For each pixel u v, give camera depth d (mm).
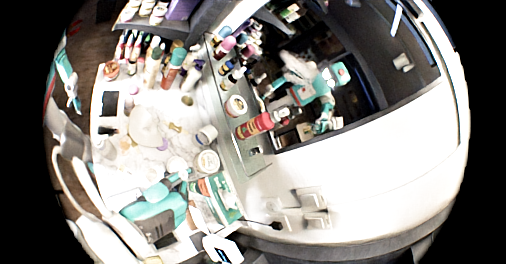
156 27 361
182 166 472
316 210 329
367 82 213
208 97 601
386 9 119
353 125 247
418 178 126
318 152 322
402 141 177
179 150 495
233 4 448
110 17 604
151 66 352
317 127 300
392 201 179
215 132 487
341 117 262
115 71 304
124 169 294
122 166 291
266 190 443
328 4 220
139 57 519
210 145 603
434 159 95
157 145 405
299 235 368
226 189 457
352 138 264
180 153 493
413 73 127
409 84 142
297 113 329
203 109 609
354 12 185
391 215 170
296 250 298
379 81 194
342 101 256
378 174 219
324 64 269
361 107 230
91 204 306
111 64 287
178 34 467
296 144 341
